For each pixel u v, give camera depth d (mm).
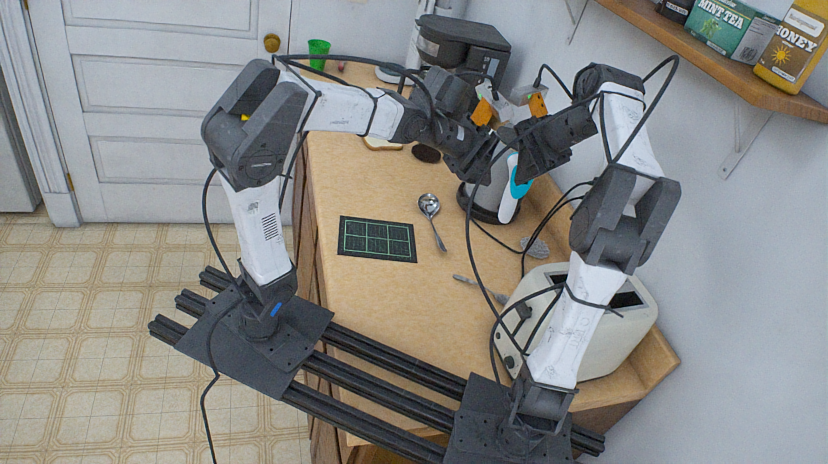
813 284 623
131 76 1678
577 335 601
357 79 1707
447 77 685
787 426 647
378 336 871
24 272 1783
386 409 763
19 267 1794
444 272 1040
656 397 910
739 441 725
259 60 518
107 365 1594
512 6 1467
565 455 716
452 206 1236
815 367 613
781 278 672
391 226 1114
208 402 1591
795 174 650
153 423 1487
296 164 2001
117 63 1633
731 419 744
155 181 2018
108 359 1611
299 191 1872
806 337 629
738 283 745
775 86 579
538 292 665
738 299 744
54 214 1953
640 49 956
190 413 1545
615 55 1030
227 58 1725
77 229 2021
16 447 1306
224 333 758
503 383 852
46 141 1733
